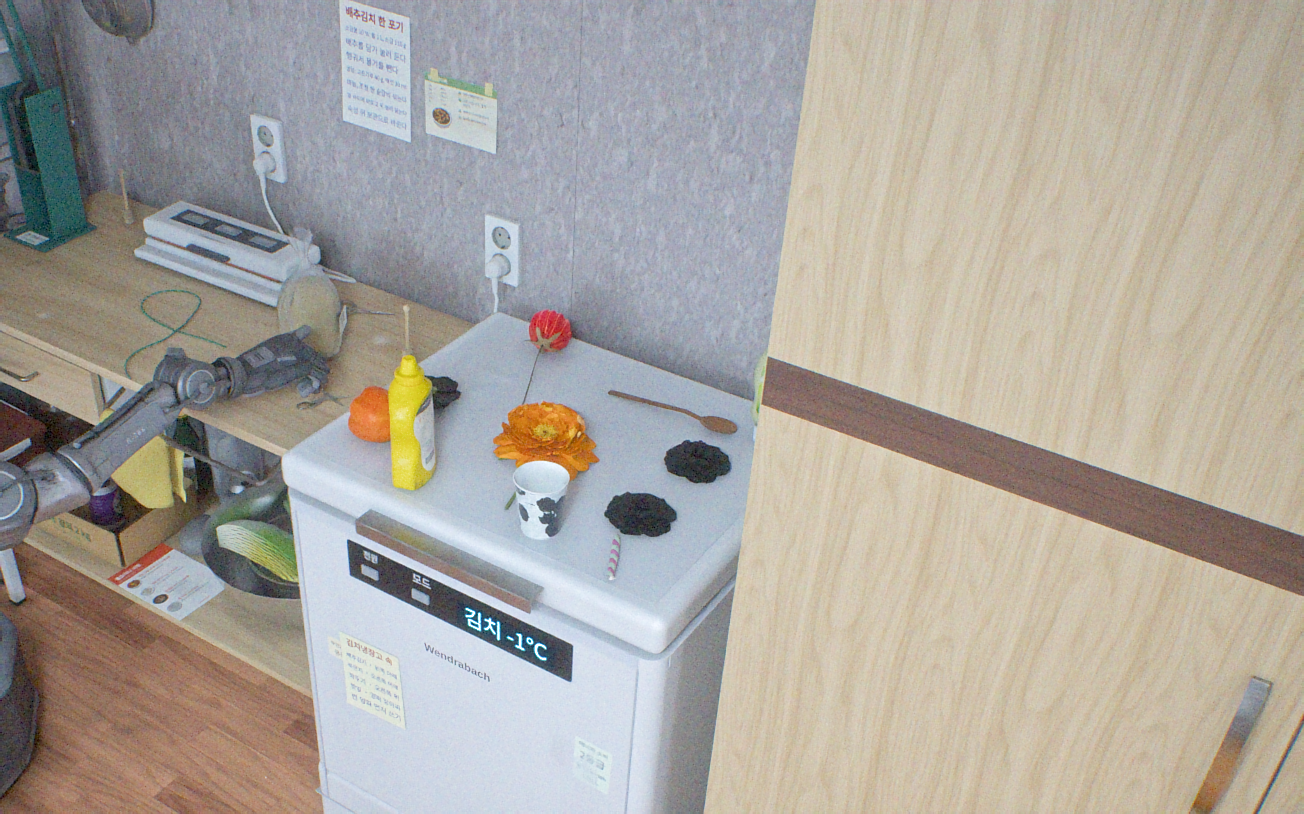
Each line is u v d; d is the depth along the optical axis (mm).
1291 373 1163
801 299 1402
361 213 2540
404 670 2127
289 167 2587
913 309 1335
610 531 1893
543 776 2058
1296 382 1164
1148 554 1324
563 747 1992
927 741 1608
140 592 2747
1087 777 1501
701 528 1901
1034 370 1295
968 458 1384
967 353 1326
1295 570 1248
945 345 1335
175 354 2099
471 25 2185
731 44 1946
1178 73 1096
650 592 1792
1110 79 1127
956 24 1175
